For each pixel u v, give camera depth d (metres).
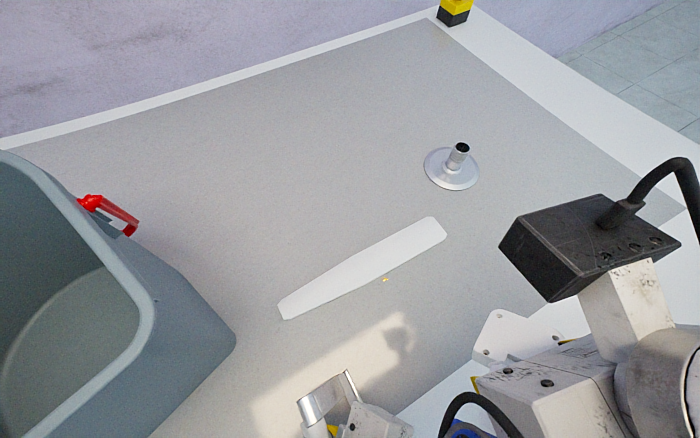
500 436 0.178
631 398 0.131
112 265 0.215
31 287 0.426
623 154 0.620
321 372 0.415
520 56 0.784
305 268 0.490
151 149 0.611
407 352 0.429
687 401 0.115
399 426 0.260
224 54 0.825
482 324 0.449
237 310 0.455
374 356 0.426
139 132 0.634
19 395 0.399
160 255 0.498
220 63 0.838
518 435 0.124
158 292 0.265
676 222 0.542
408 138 0.634
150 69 0.759
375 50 0.789
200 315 0.336
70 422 0.195
